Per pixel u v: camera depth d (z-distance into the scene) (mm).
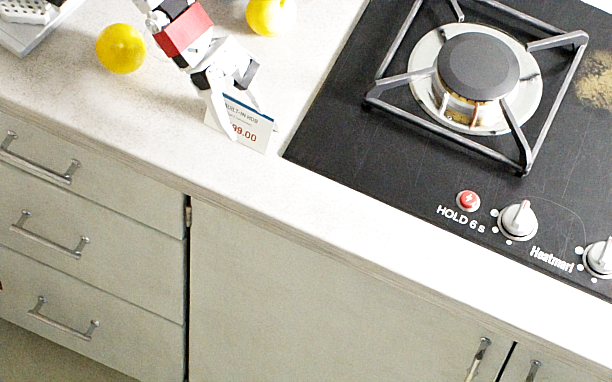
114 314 2223
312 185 1781
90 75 1800
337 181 1786
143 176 1830
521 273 1773
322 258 1824
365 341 1967
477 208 1795
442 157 1821
